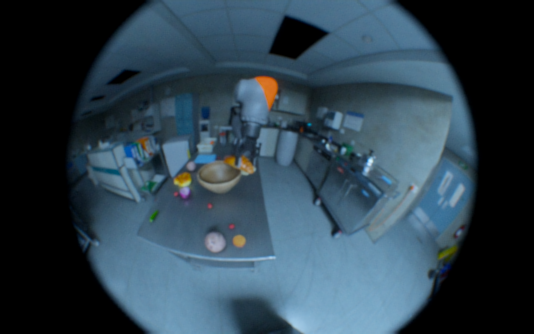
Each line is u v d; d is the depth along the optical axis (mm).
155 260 480
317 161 2042
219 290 537
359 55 688
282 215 1529
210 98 2542
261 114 355
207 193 610
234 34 760
